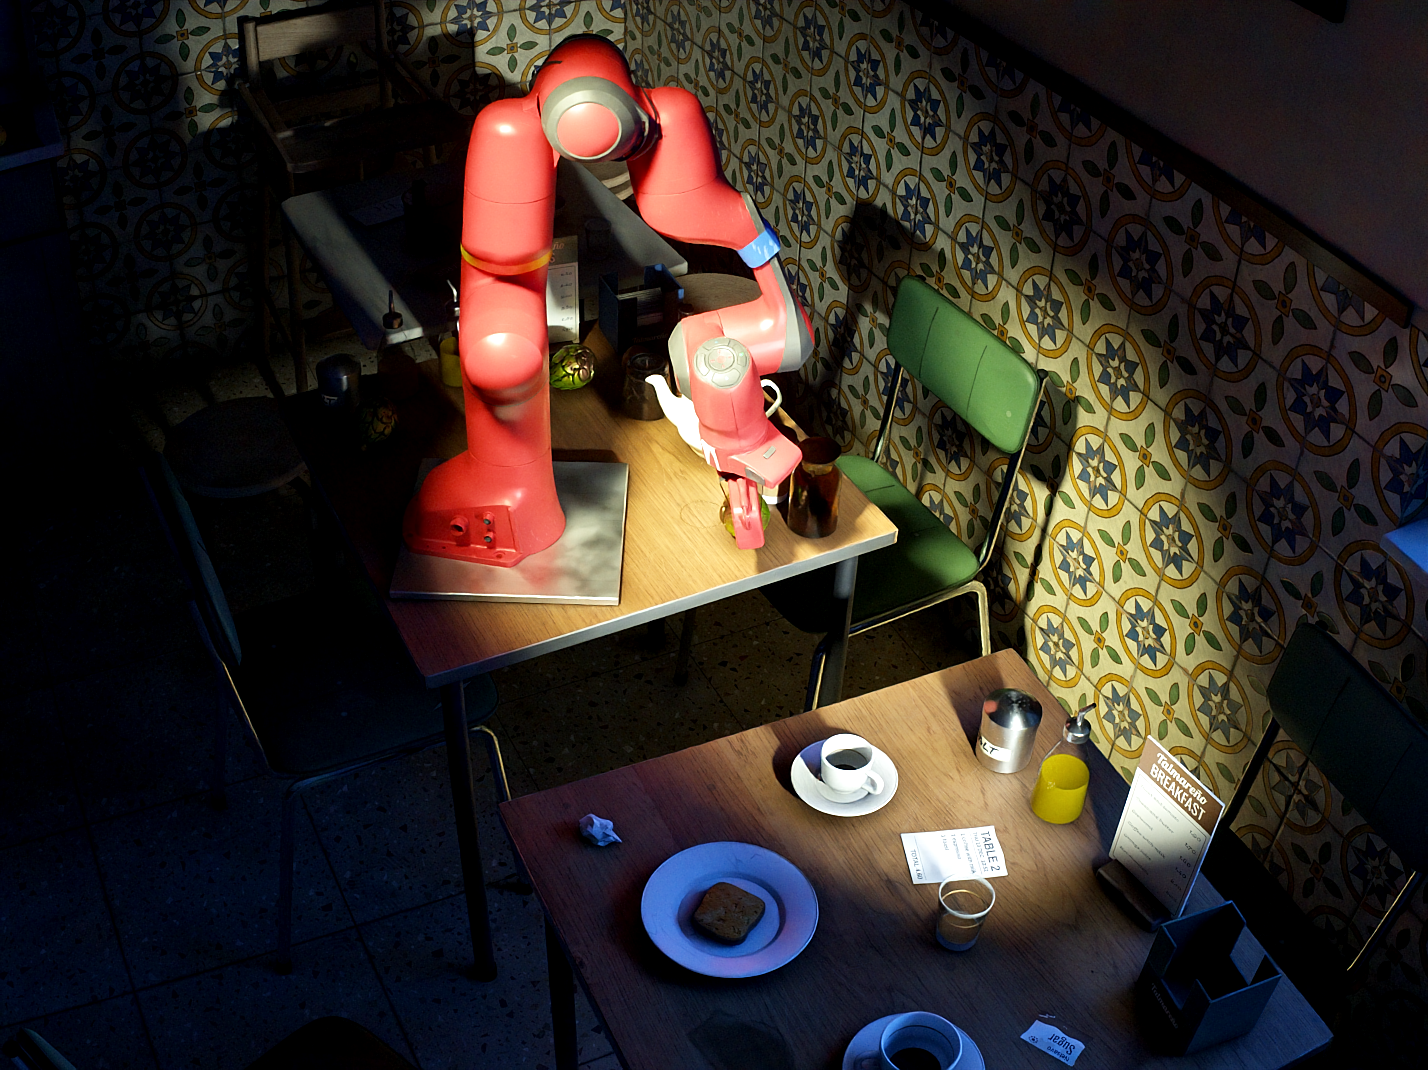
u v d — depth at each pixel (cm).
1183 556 244.7
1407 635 201.6
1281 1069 153.8
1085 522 267.4
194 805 276.0
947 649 313.9
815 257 330.3
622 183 371.9
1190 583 244.7
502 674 305.7
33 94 305.7
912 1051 154.5
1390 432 195.7
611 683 304.6
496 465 208.0
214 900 259.2
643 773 187.0
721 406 194.7
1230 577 235.0
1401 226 183.7
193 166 356.4
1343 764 194.2
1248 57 199.9
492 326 189.8
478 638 204.6
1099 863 176.6
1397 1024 218.2
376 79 364.9
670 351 202.4
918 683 199.9
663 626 309.7
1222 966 161.8
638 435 240.5
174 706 295.5
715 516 225.6
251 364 389.9
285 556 331.7
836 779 181.4
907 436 315.7
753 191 347.7
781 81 322.0
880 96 289.2
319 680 238.8
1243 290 215.4
